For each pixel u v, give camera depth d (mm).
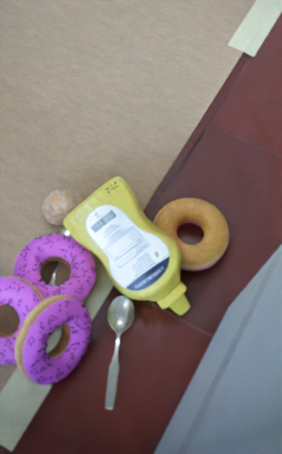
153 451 793
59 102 1079
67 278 910
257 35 1174
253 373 451
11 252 929
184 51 1148
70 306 807
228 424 437
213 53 1147
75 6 1202
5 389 826
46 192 985
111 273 870
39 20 1180
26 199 977
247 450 348
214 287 911
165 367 849
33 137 1039
